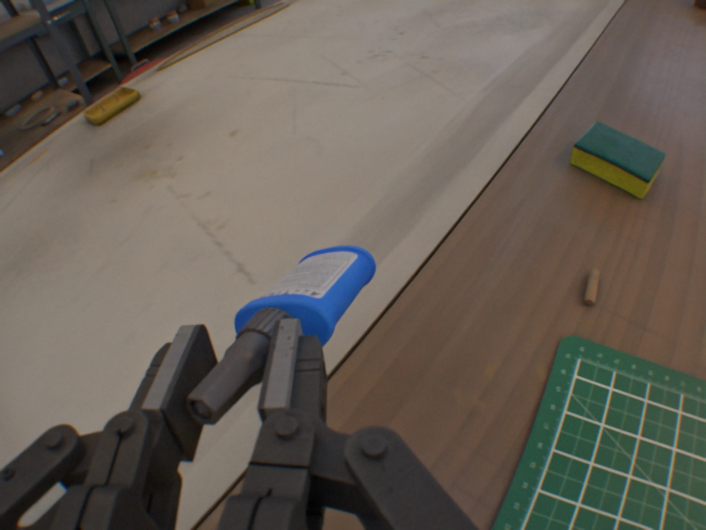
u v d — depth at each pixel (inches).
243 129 19.27
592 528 7.08
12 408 10.84
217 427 10.00
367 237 13.55
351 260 7.08
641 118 16.25
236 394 4.35
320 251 7.68
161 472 3.52
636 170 12.68
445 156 15.78
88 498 2.50
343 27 27.02
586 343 9.93
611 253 11.77
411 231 13.46
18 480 2.77
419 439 9.22
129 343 12.04
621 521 7.02
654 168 12.66
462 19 25.80
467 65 20.82
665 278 10.86
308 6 32.10
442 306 11.49
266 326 5.14
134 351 11.83
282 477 2.94
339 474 3.15
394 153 16.30
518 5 27.36
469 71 20.32
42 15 46.72
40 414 10.63
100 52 133.99
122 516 2.55
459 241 12.92
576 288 11.19
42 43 115.11
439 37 23.84
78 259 15.03
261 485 2.88
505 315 11.01
